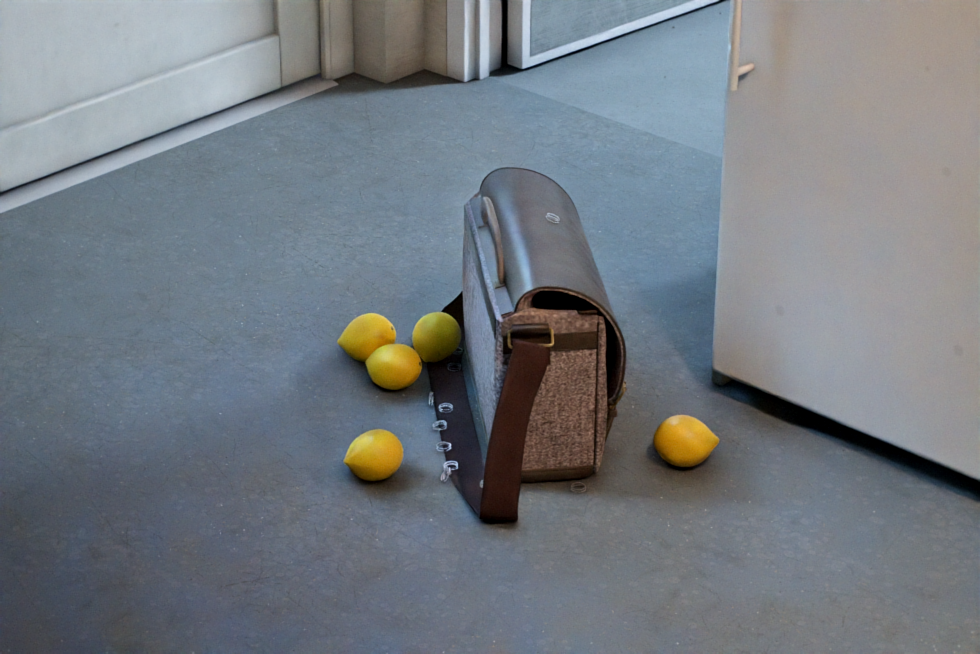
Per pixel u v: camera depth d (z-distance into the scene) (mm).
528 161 4139
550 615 2942
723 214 3280
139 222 3922
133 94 4136
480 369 3284
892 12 2981
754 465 3253
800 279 3226
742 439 3314
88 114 4076
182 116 4236
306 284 3727
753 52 3151
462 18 4400
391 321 3619
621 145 4199
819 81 3094
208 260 3800
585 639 2898
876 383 3196
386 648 2881
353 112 4328
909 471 3240
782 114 3153
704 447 3217
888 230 3098
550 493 3190
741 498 3179
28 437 3316
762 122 3180
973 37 2912
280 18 4337
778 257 3239
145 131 4183
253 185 4050
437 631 2912
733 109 3207
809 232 3188
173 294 3696
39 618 2935
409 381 3408
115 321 3618
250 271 3766
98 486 3204
